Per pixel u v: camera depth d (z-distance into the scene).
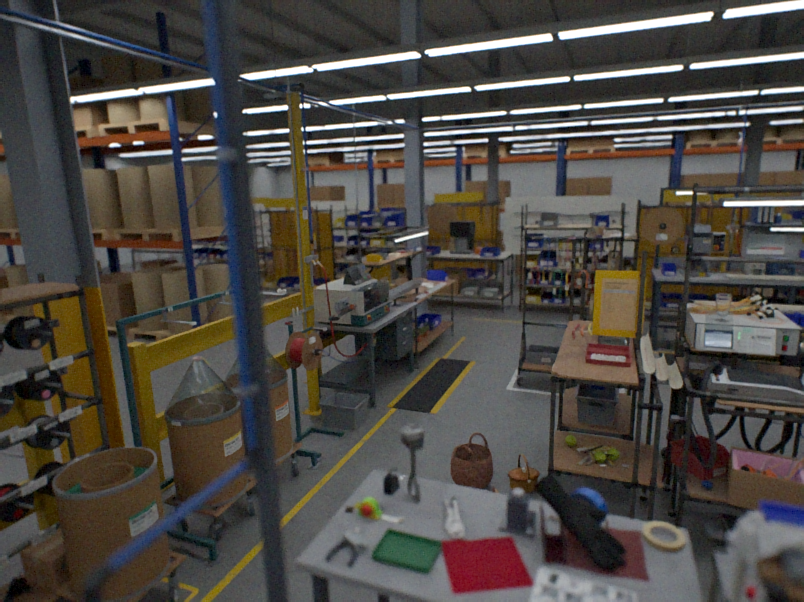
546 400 4.928
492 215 10.089
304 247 4.446
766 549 1.168
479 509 1.903
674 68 5.751
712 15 4.003
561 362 3.098
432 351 6.515
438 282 6.867
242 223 1.160
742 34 14.216
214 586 2.693
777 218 5.936
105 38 2.842
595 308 3.336
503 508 1.905
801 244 6.073
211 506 2.989
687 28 13.530
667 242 6.195
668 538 1.720
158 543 2.435
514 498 1.746
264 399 1.264
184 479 2.956
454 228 8.746
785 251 6.147
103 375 3.216
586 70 6.000
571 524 1.646
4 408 2.330
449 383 5.398
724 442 4.043
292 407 4.922
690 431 2.767
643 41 14.650
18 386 2.460
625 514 3.192
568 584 1.532
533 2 11.326
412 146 7.950
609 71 5.878
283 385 3.473
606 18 4.189
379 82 19.219
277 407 3.431
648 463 3.023
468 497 1.979
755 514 1.282
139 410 3.442
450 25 12.761
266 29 12.691
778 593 1.098
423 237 8.444
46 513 2.866
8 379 2.192
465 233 8.685
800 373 2.757
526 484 3.397
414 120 7.853
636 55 16.218
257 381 1.241
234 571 2.796
